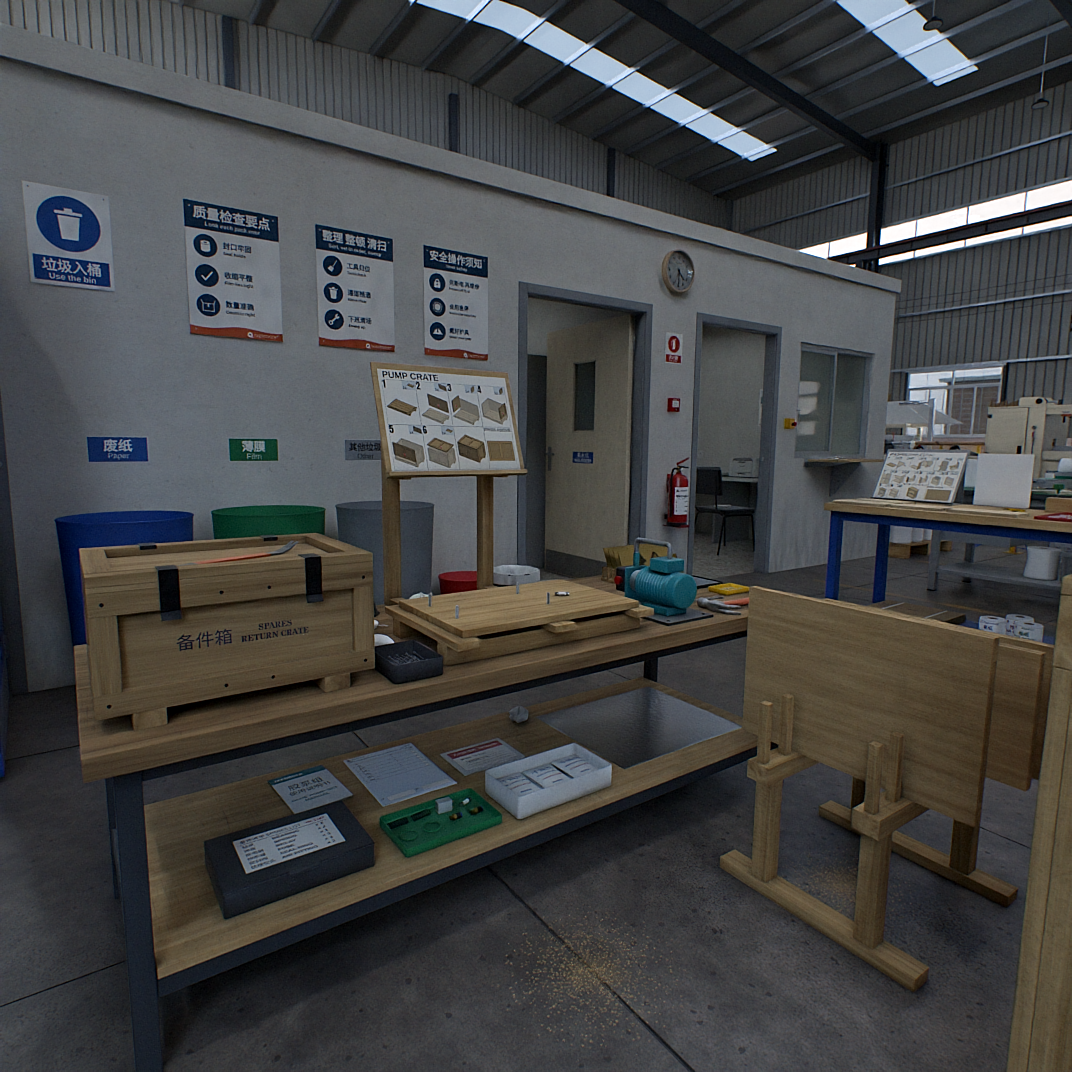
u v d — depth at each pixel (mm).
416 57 18286
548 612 1621
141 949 1141
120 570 1219
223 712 1208
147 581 1113
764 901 1648
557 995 1361
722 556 6793
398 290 3722
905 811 1450
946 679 1391
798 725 1687
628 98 19848
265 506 3423
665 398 4980
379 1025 1287
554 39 17425
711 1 15643
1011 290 18918
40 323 2846
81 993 1355
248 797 1724
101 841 1868
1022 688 1503
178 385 3164
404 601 1719
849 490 6527
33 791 2130
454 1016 1309
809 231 23783
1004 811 2068
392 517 1969
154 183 3021
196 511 3268
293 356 3445
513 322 4165
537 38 17436
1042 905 850
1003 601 4914
